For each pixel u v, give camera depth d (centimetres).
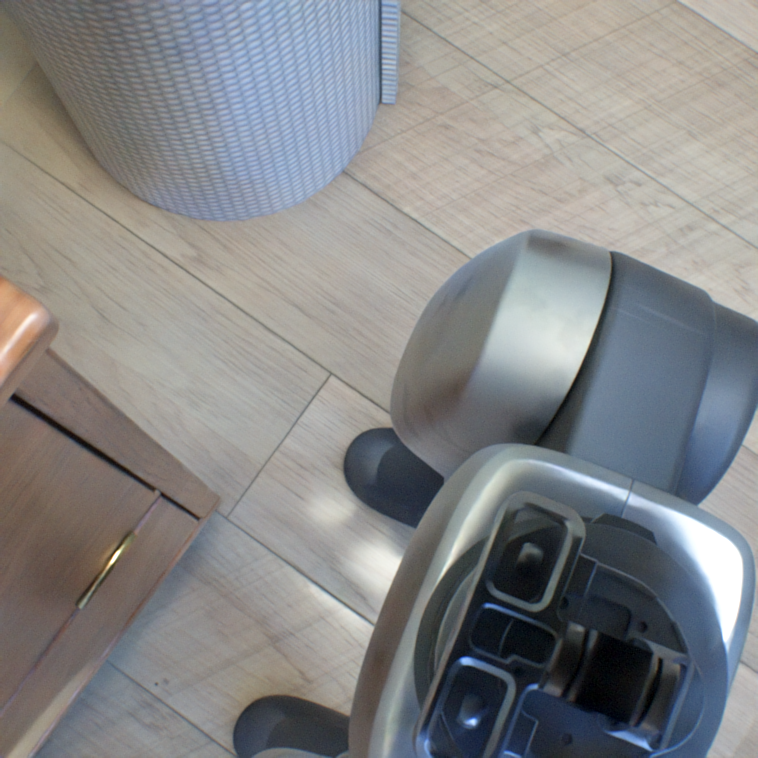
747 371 56.1
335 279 128.5
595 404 53.3
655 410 53.8
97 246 129.2
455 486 49.8
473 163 130.3
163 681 122.5
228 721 121.9
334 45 103.3
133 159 116.6
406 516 122.9
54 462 60.2
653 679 39.4
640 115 131.0
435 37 132.4
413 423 64.3
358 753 48.2
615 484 48.6
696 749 42.8
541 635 43.1
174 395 126.8
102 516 74.3
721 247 128.7
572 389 55.4
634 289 55.8
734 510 124.7
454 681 43.2
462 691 43.2
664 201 129.5
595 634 39.9
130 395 126.8
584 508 48.4
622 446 53.0
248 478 125.4
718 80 131.5
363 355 127.3
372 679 48.7
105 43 91.7
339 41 103.7
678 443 53.6
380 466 123.0
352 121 121.8
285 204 128.4
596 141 130.7
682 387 54.4
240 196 122.7
